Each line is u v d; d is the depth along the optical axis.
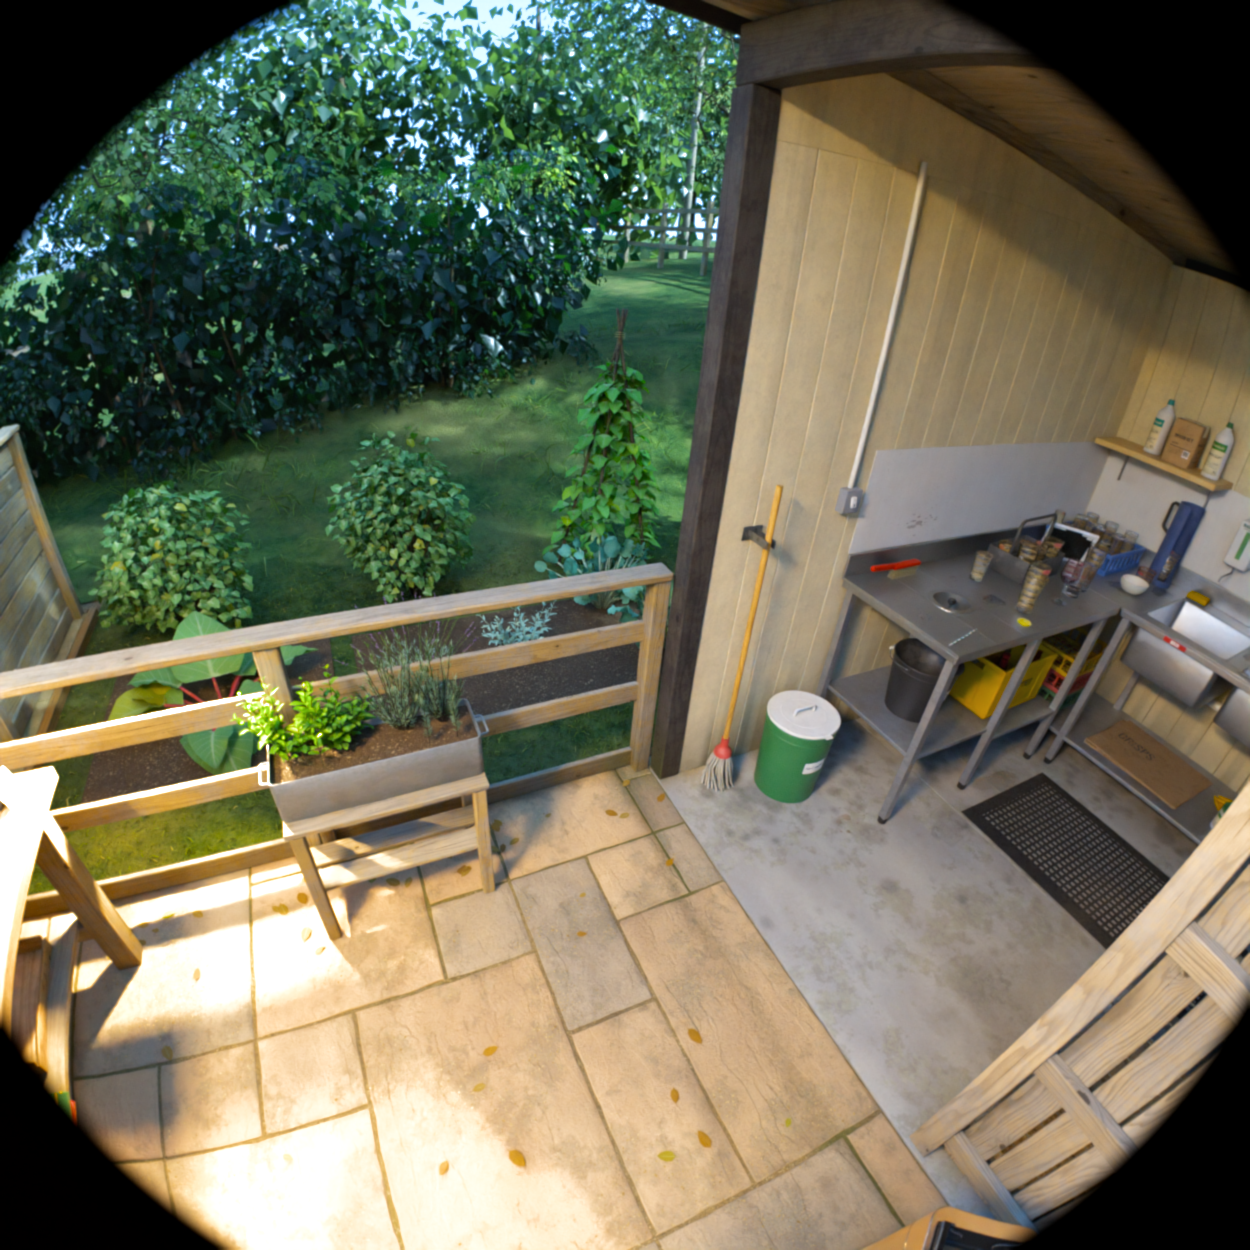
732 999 1.958
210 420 4.979
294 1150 1.489
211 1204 1.320
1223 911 0.859
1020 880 2.383
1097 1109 1.072
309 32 13.102
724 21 1.396
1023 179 1.847
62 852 1.550
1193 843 2.546
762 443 2.009
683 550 2.171
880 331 1.958
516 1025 1.849
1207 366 2.384
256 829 2.444
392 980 1.934
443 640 3.637
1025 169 1.828
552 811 2.567
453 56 13.295
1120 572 2.794
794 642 2.630
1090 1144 1.197
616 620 3.937
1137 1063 1.009
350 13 12.594
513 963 2.019
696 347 7.010
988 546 2.835
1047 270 2.105
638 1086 1.723
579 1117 1.643
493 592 2.037
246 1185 1.388
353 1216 1.375
